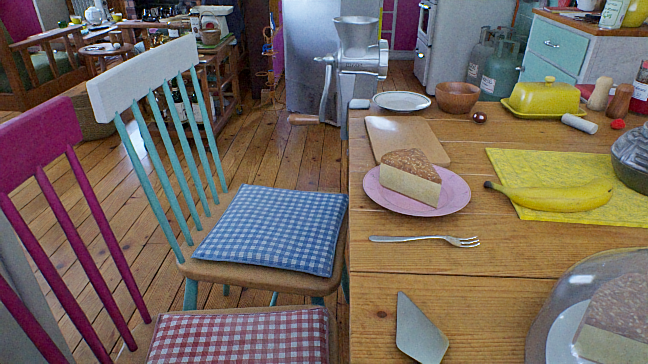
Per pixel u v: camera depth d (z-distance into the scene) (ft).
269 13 9.537
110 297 2.176
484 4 9.684
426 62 10.705
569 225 1.841
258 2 9.435
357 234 1.771
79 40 9.204
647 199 2.008
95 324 4.337
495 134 2.718
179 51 3.131
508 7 9.718
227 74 9.070
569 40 5.672
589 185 1.891
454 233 1.782
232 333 2.378
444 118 2.960
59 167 7.337
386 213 1.910
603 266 1.607
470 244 1.718
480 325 1.354
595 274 1.567
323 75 8.630
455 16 9.818
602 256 1.659
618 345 1.131
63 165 7.403
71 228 1.955
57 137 1.919
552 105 2.938
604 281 1.537
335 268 2.968
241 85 11.638
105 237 2.223
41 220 5.941
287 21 8.699
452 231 1.795
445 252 1.672
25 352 2.639
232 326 2.422
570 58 5.634
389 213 1.911
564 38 5.802
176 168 3.044
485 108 3.148
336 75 8.406
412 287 1.500
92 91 2.205
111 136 8.522
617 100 2.927
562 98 2.918
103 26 10.990
